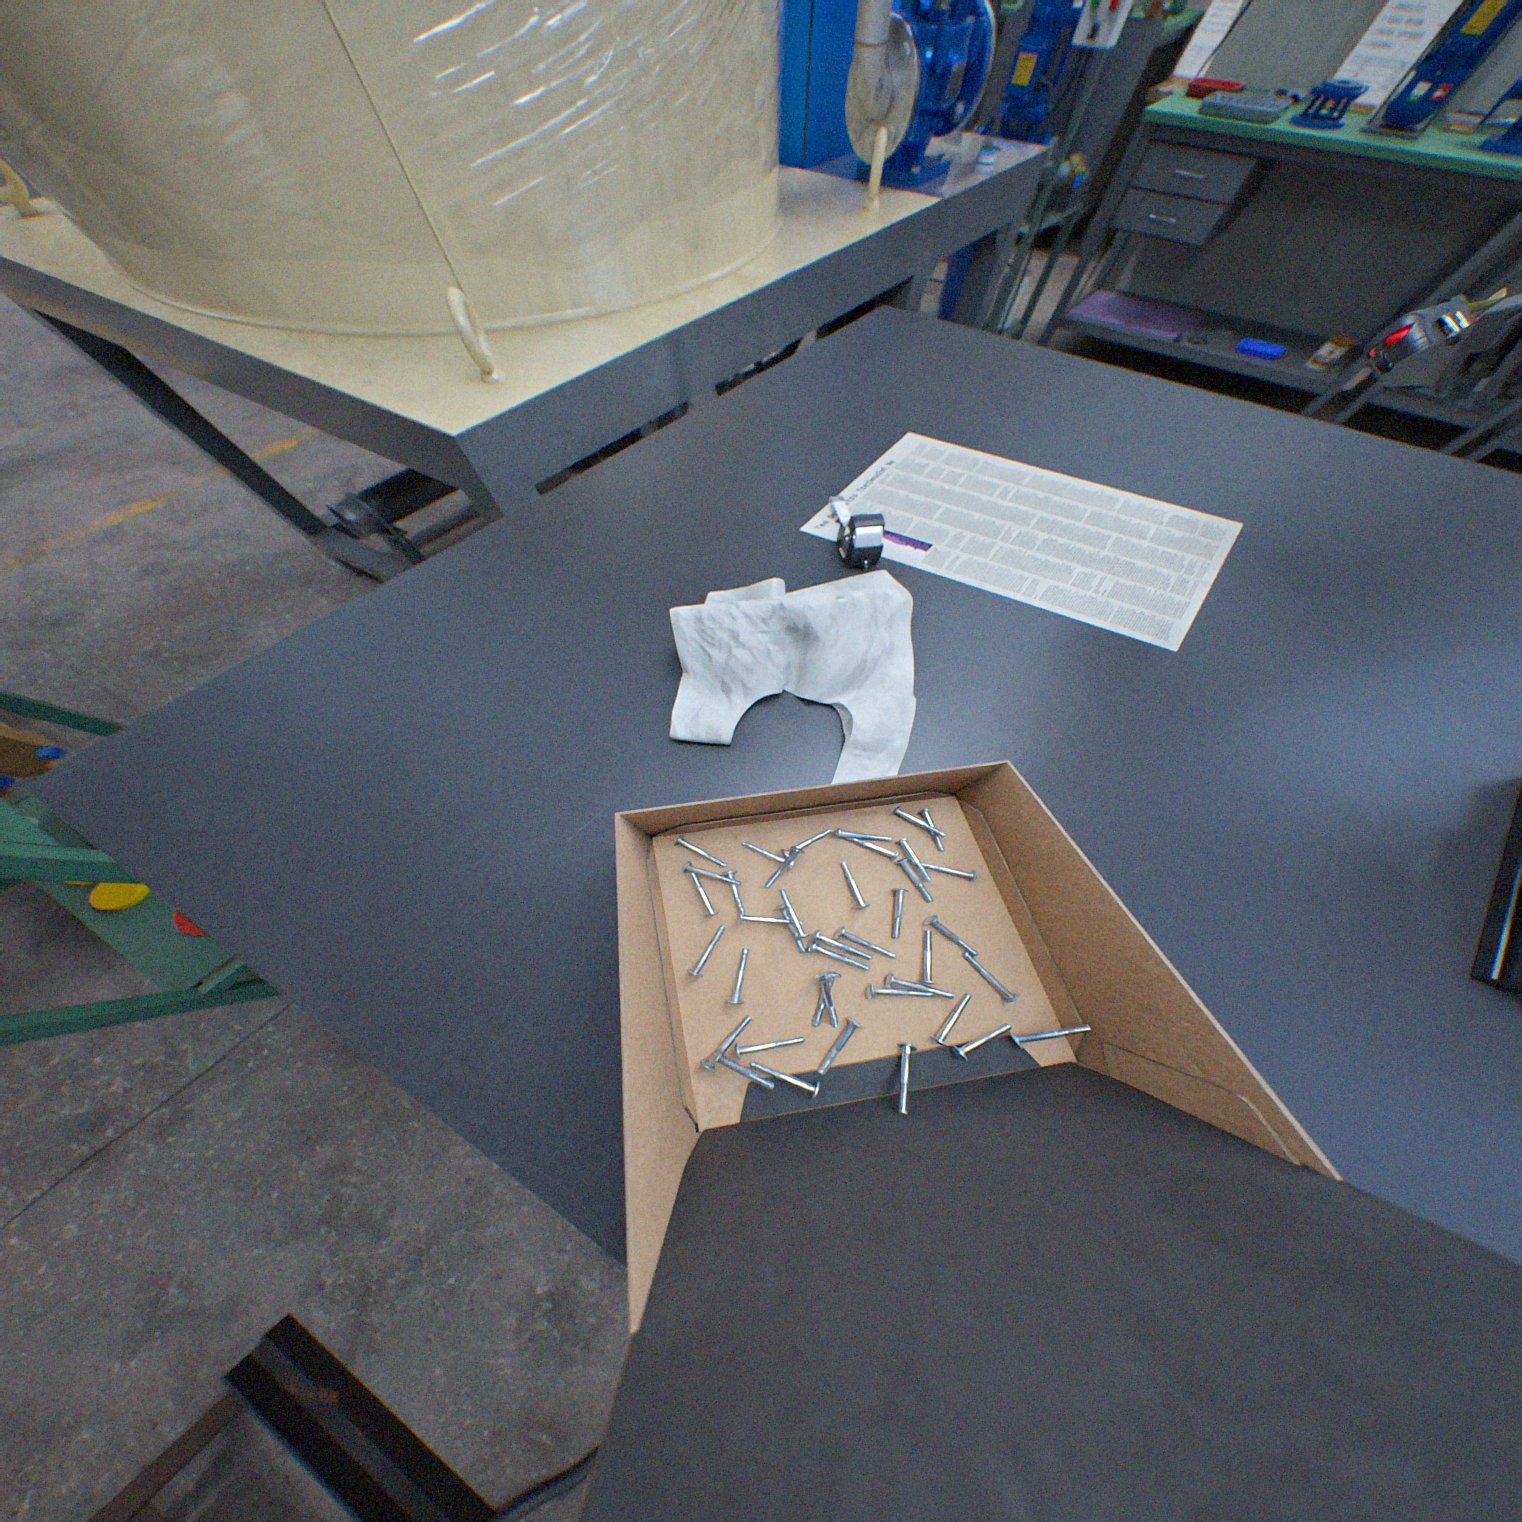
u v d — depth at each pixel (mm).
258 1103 1026
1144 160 1747
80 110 517
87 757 395
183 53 471
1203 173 1711
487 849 366
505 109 536
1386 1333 118
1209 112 1609
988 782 337
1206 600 487
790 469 570
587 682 434
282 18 457
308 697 423
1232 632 469
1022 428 612
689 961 331
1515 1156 291
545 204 612
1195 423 622
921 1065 303
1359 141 1517
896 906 341
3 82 514
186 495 1869
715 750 405
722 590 484
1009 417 622
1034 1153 213
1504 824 385
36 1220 940
